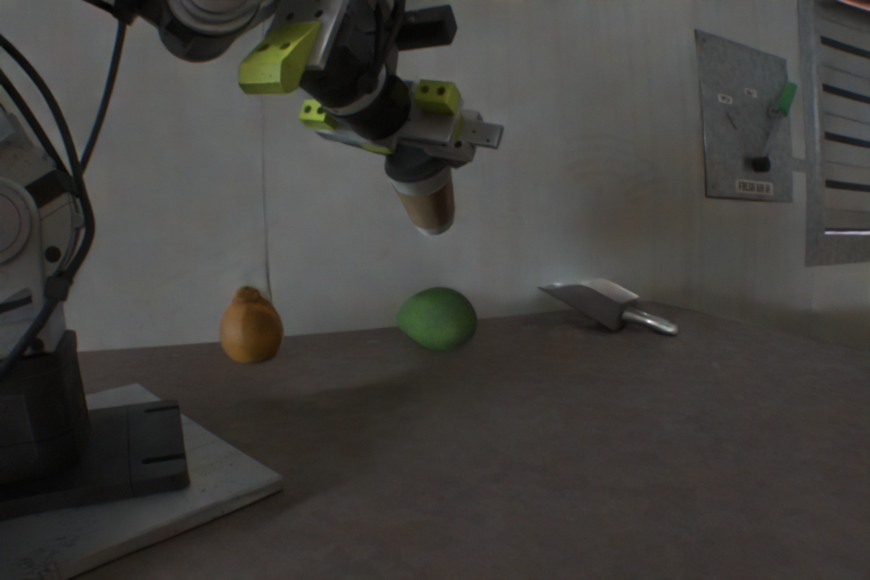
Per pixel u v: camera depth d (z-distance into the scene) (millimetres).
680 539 197
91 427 281
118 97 531
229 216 597
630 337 572
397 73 638
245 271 612
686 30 779
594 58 726
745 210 871
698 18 786
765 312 928
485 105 681
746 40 832
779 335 535
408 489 262
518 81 692
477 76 672
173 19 246
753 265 897
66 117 513
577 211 748
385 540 215
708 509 217
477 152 687
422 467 287
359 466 289
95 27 507
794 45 883
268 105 593
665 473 258
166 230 575
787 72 881
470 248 702
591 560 192
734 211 861
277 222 617
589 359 493
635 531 208
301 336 631
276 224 617
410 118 402
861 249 1042
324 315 651
